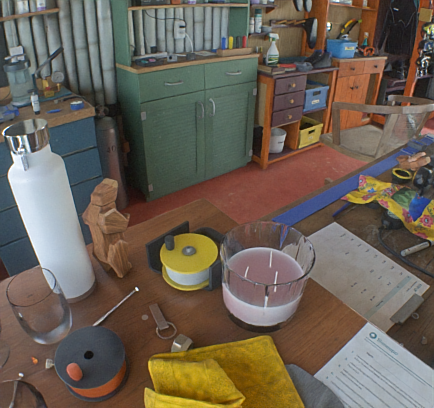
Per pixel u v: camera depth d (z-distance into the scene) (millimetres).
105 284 523
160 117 2088
